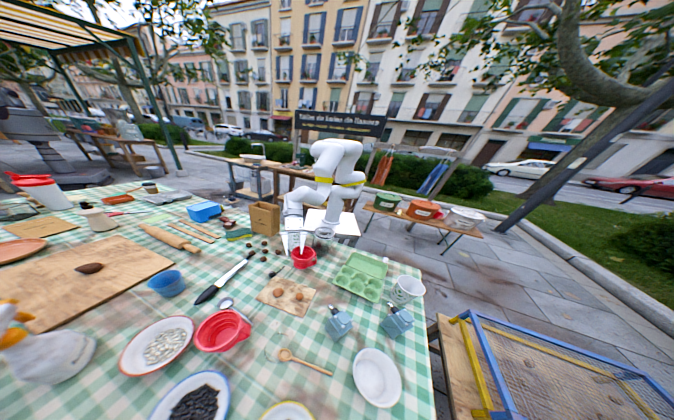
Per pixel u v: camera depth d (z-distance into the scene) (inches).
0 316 9.52
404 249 71.18
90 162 139.00
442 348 24.45
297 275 23.28
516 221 90.36
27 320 10.98
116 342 14.39
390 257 65.16
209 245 27.05
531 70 141.52
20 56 617.91
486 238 88.64
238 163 85.25
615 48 106.85
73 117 123.63
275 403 12.14
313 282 22.46
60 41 101.42
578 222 119.38
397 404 12.75
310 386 13.15
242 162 86.53
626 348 41.72
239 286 20.70
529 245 86.51
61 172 85.12
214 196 101.41
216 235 29.24
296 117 78.64
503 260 71.45
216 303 18.44
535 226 102.17
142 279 19.68
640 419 17.87
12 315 10.02
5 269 19.48
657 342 44.01
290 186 100.38
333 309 15.92
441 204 124.35
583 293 58.11
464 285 55.60
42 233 25.20
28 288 17.27
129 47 85.31
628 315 51.25
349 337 16.70
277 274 23.06
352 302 20.33
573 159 140.04
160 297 18.39
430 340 30.87
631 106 114.94
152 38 278.92
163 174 124.46
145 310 17.00
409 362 15.31
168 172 133.08
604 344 42.08
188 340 14.65
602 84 110.33
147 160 130.15
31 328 14.25
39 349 10.66
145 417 10.97
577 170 72.03
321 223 39.50
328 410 12.10
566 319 47.65
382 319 18.77
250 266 23.87
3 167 108.33
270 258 25.79
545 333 43.10
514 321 45.31
